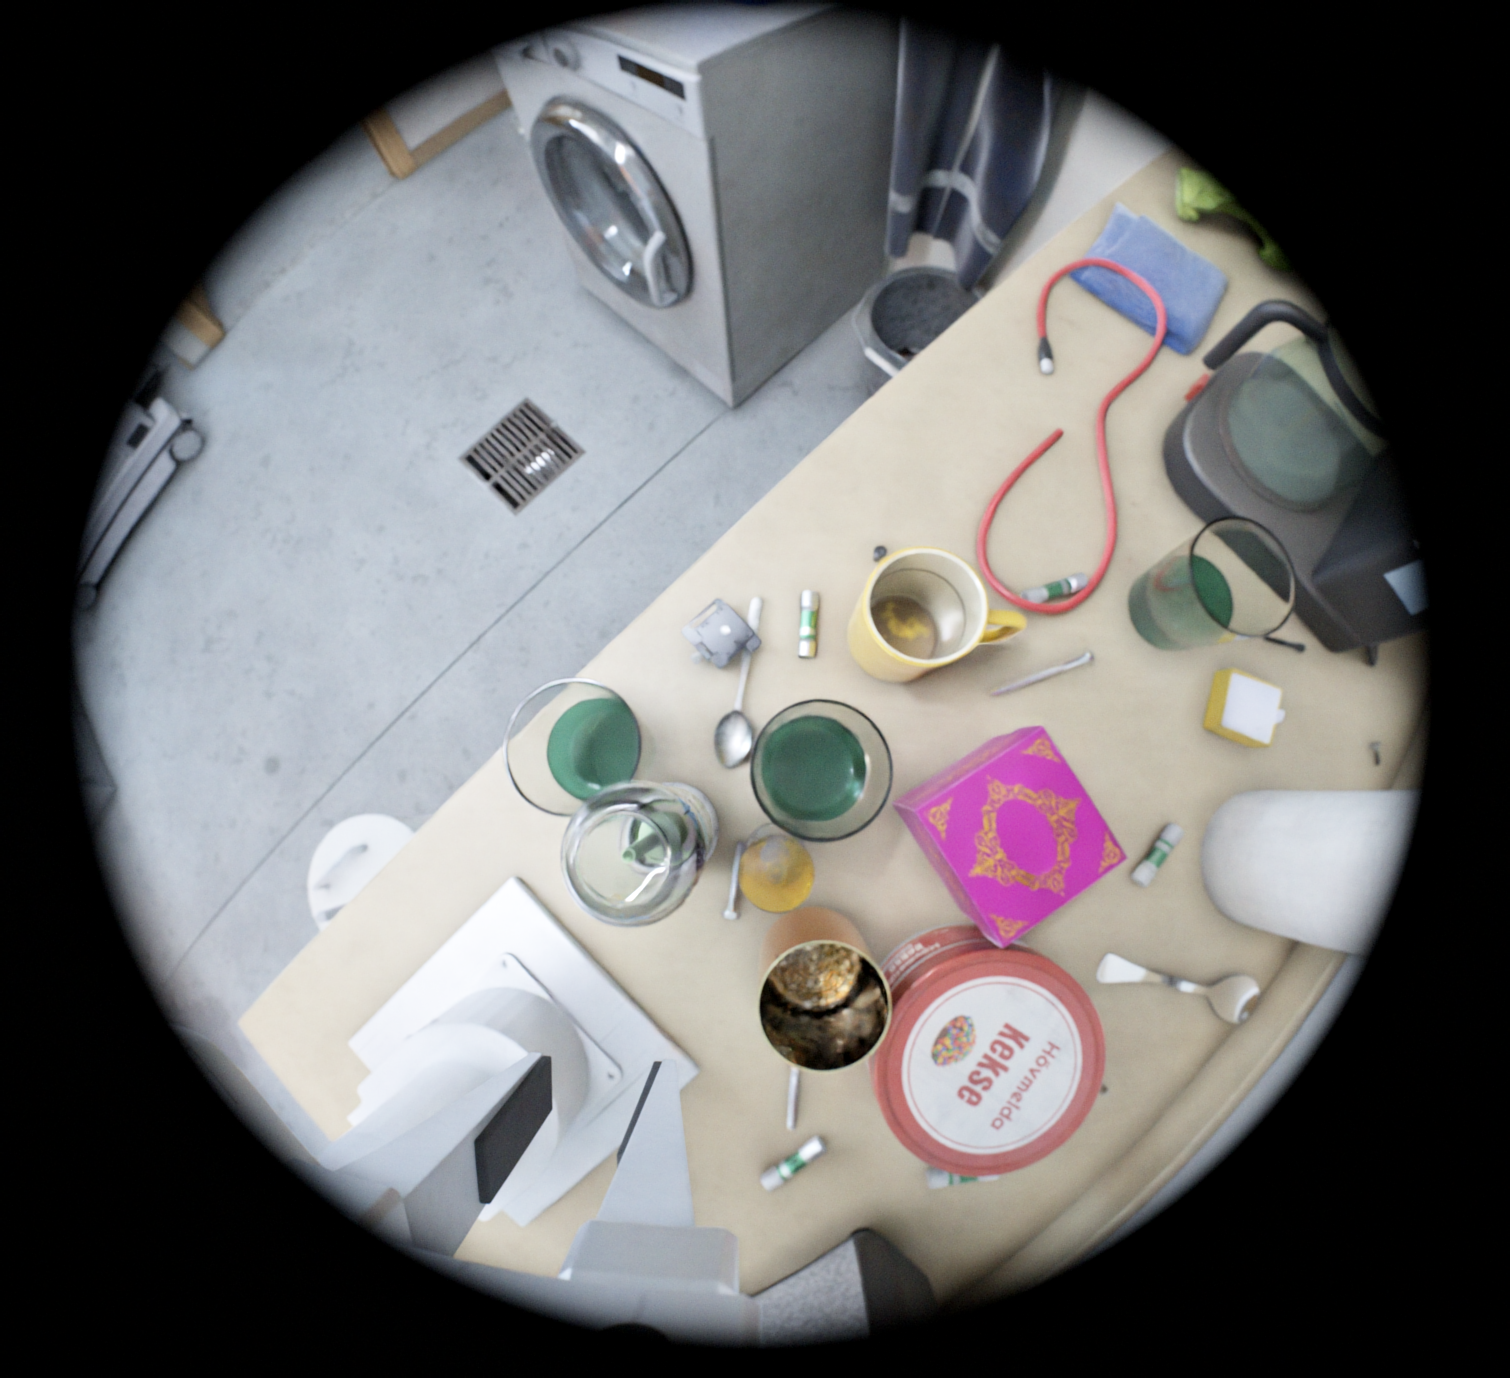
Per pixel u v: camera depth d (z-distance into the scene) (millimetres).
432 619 1423
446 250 1611
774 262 1122
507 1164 90
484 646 1407
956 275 1263
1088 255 513
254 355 1583
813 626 458
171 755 1390
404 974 436
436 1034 350
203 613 1450
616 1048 415
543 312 1556
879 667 416
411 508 1473
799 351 1509
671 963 432
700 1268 53
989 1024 353
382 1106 285
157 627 1450
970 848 358
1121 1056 409
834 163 1001
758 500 1445
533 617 1415
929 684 460
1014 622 381
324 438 1519
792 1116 405
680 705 463
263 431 1534
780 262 1136
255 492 1502
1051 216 1046
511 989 414
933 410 497
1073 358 502
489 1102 93
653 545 1435
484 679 1394
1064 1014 352
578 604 1417
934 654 456
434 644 1412
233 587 1458
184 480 1523
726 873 442
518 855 448
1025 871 354
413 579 1441
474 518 1462
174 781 1378
